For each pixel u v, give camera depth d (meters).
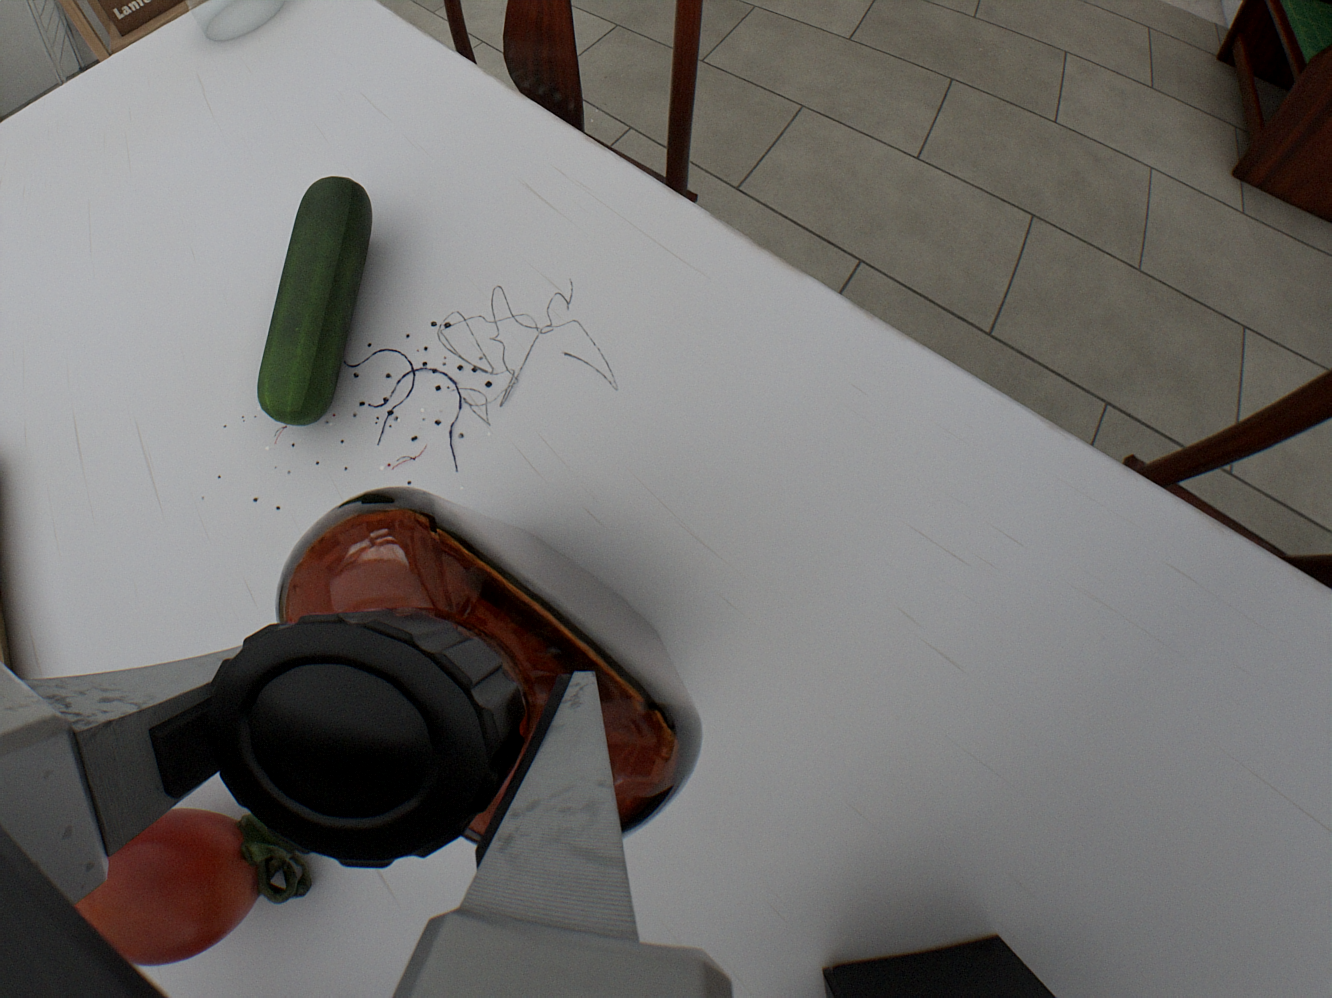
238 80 0.546
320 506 0.187
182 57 0.633
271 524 0.181
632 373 0.207
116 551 0.167
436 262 0.298
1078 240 0.469
